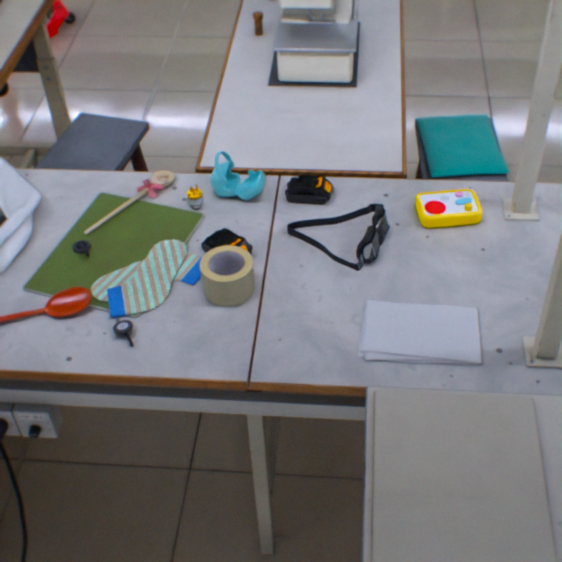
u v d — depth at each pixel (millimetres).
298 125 2395
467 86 3903
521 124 3674
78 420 2626
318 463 2488
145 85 3999
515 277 1936
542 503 1474
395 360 1770
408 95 3866
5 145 3578
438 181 2195
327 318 1865
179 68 4098
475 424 1596
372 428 1617
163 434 2579
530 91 3856
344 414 1787
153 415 2631
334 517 2361
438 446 1564
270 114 2439
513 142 3583
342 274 1961
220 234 2030
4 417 1861
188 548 2309
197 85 3983
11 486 2467
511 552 1411
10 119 3830
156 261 1996
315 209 2131
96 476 2481
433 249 2012
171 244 2040
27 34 2837
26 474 2494
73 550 2316
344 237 2052
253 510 2385
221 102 2492
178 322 1870
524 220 2074
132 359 1799
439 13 4405
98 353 1814
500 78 3942
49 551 2316
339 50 2436
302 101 2482
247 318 1872
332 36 2488
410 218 2094
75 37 4348
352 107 2451
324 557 2277
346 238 2049
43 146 3564
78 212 2153
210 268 1911
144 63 4142
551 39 1769
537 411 1632
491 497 1485
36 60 3352
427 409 1624
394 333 1821
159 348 1818
